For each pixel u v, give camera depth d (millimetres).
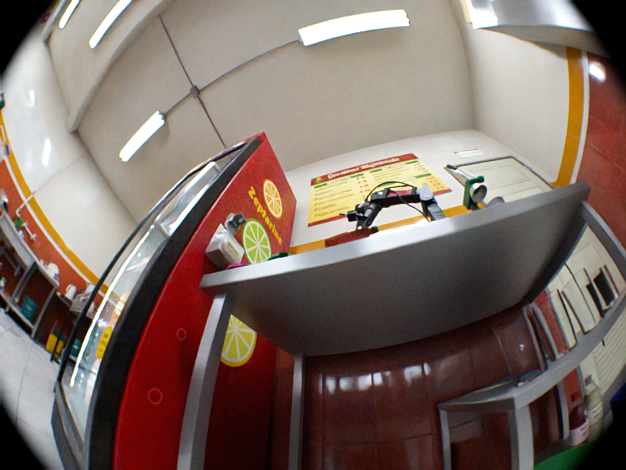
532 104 719
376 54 1446
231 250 590
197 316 467
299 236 1424
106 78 1170
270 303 438
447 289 398
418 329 565
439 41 1177
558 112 474
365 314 468
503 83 932
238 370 541
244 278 380
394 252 314
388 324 518
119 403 172
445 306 459
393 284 377
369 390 599
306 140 2196
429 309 464
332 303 429
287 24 1246
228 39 1308
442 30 1063
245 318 508
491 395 186
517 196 893
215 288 408
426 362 591
